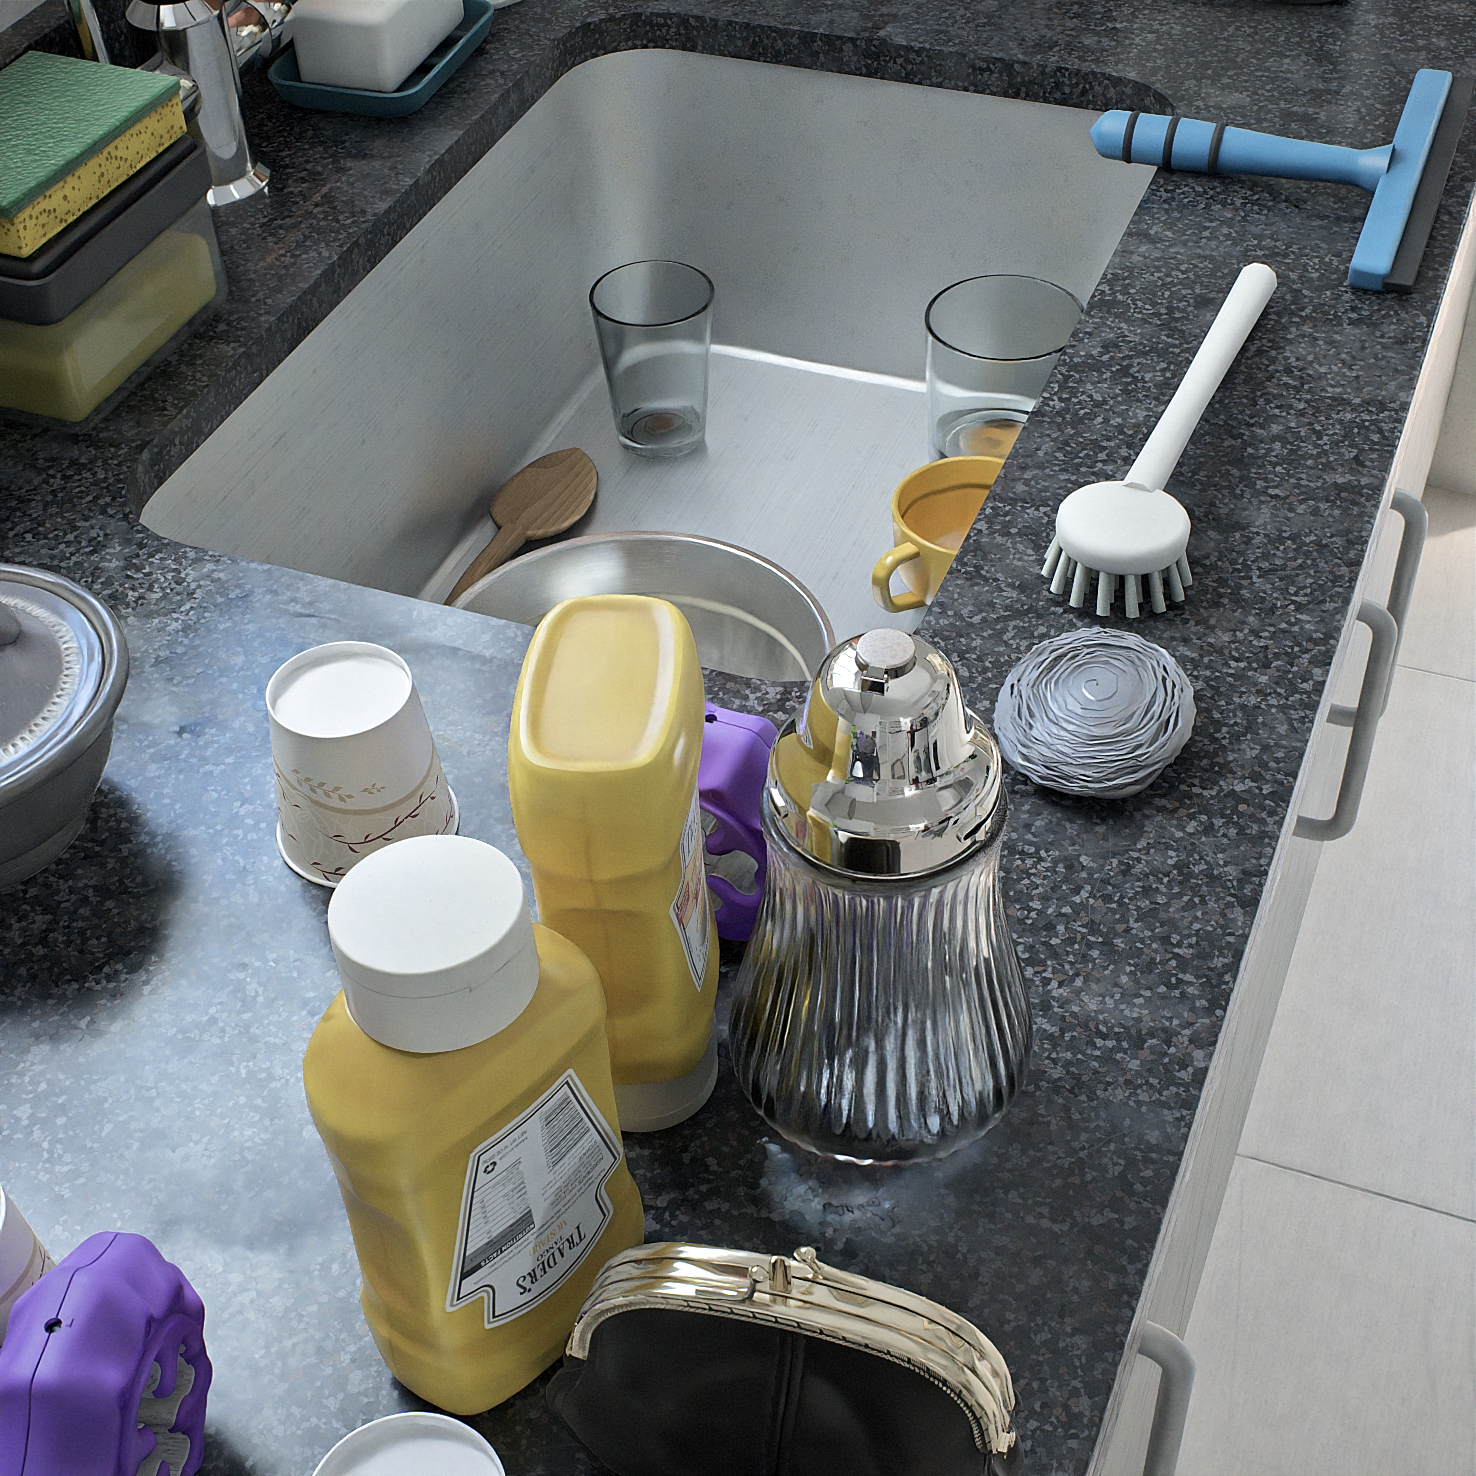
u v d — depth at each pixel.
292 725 0.630
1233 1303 1.561
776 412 1.164
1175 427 0.769
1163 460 0.754
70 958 0.637
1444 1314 1.548
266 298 0.905
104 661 0.655
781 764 0.502
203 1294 0.551
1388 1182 1.632
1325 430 0.808
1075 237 1.090
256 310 0.899
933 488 1.038
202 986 0.627
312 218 0.953
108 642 0.655
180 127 0.843
